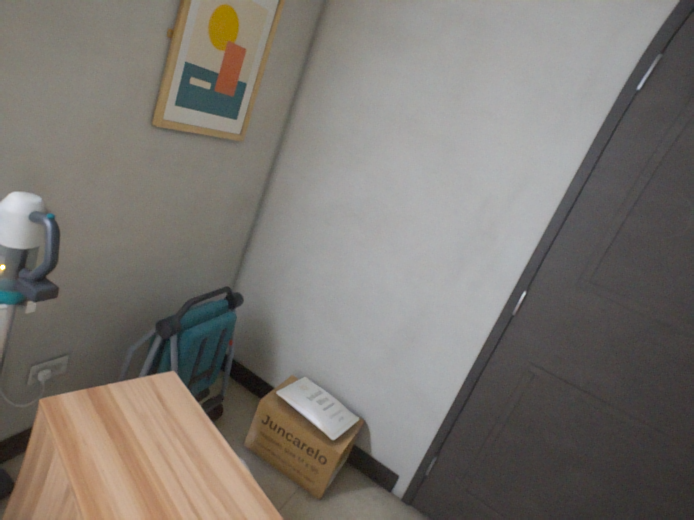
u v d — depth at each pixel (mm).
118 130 1309
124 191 1425
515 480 1724
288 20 1712
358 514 1803
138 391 1288
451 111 1674
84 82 1163
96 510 943
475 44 1611
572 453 1621
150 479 1045
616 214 1475
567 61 1489
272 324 2168
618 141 1450
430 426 1857
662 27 1373
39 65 1063
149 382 1338
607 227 1491
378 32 1766
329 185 1941
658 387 1481
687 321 1427
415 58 1713
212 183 1761
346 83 1851
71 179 1253
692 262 1404
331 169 1927
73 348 1540
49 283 1083
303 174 1994
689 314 1423
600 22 1439
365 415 1990
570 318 1573
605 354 1536
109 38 1167
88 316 1532
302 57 1887
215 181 1771
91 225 1377
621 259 1483
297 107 1968
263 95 1784
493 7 1571
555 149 1534
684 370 1447
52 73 1092
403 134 1767
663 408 1484
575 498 1636
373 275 1894
